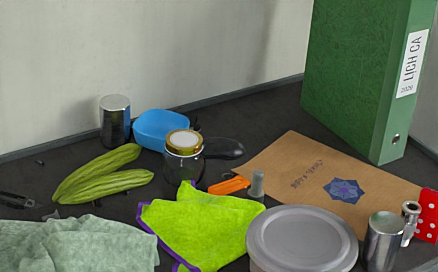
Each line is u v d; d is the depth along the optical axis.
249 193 1.328
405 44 1.308
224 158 1.438
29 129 1.411
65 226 1.164
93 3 1.349
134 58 1.464
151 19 1.439
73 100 1.435
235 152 1.437
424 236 1.272
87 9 1.348
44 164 1.387
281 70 1.706
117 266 1.143
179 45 1.509
